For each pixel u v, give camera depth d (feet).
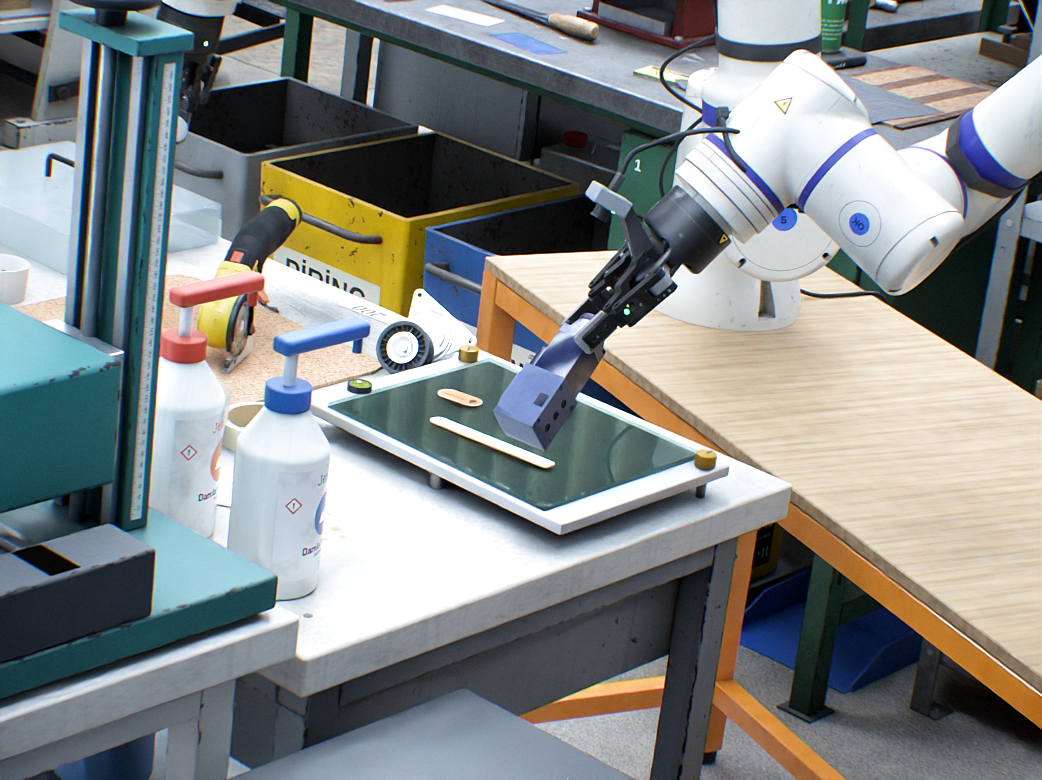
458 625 8.315
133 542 7.242
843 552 9.408
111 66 7.344
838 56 14.774
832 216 8.371
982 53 15.667
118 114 7.429
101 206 7.478
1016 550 9.371
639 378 10.560
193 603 7.407
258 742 8.526
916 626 9.052
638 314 8.395
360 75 18.038
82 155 7.522
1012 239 12.981
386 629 8.070
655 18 14.882
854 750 13.404
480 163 16.464
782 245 10.424
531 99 17.319
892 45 15.955
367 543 8.612
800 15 10.221
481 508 8.973
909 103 13.919
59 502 7.877
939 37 16.308
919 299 13.452
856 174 8.321
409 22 14.434
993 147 8.508
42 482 7.302
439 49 14.325
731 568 9.550
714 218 8.460
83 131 7.500
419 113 17.934
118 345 7.566
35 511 7.822
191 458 8.334
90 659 7.172
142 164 7.400
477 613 8.368
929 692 13.791
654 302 8.373
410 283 15.184
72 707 7.129
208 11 10.081
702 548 9.189
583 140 17.472
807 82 8.400
